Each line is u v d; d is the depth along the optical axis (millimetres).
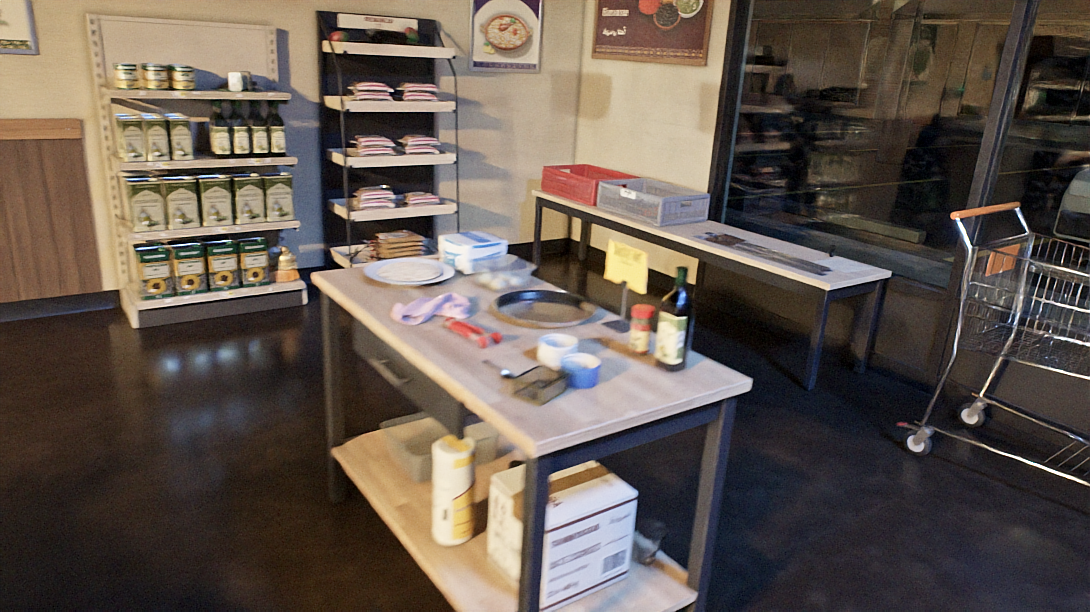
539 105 5362
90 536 2289
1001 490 2840
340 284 2189
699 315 4579
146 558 2208
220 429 2947
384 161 4401
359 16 4424
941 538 2525
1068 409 3184
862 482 2839
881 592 2248
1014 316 3149
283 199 4132
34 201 3793
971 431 3296
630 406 1536
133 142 3638
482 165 5237
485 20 4924
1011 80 3194
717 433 1733
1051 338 2966
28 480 2549
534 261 5367
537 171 5519
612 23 5122
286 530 2370
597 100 5371
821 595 2220
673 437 3092
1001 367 3383
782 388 3619
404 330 1869
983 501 2760
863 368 3829
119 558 2202
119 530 2324
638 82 5004
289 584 2138
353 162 4295
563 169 5650
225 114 4136
